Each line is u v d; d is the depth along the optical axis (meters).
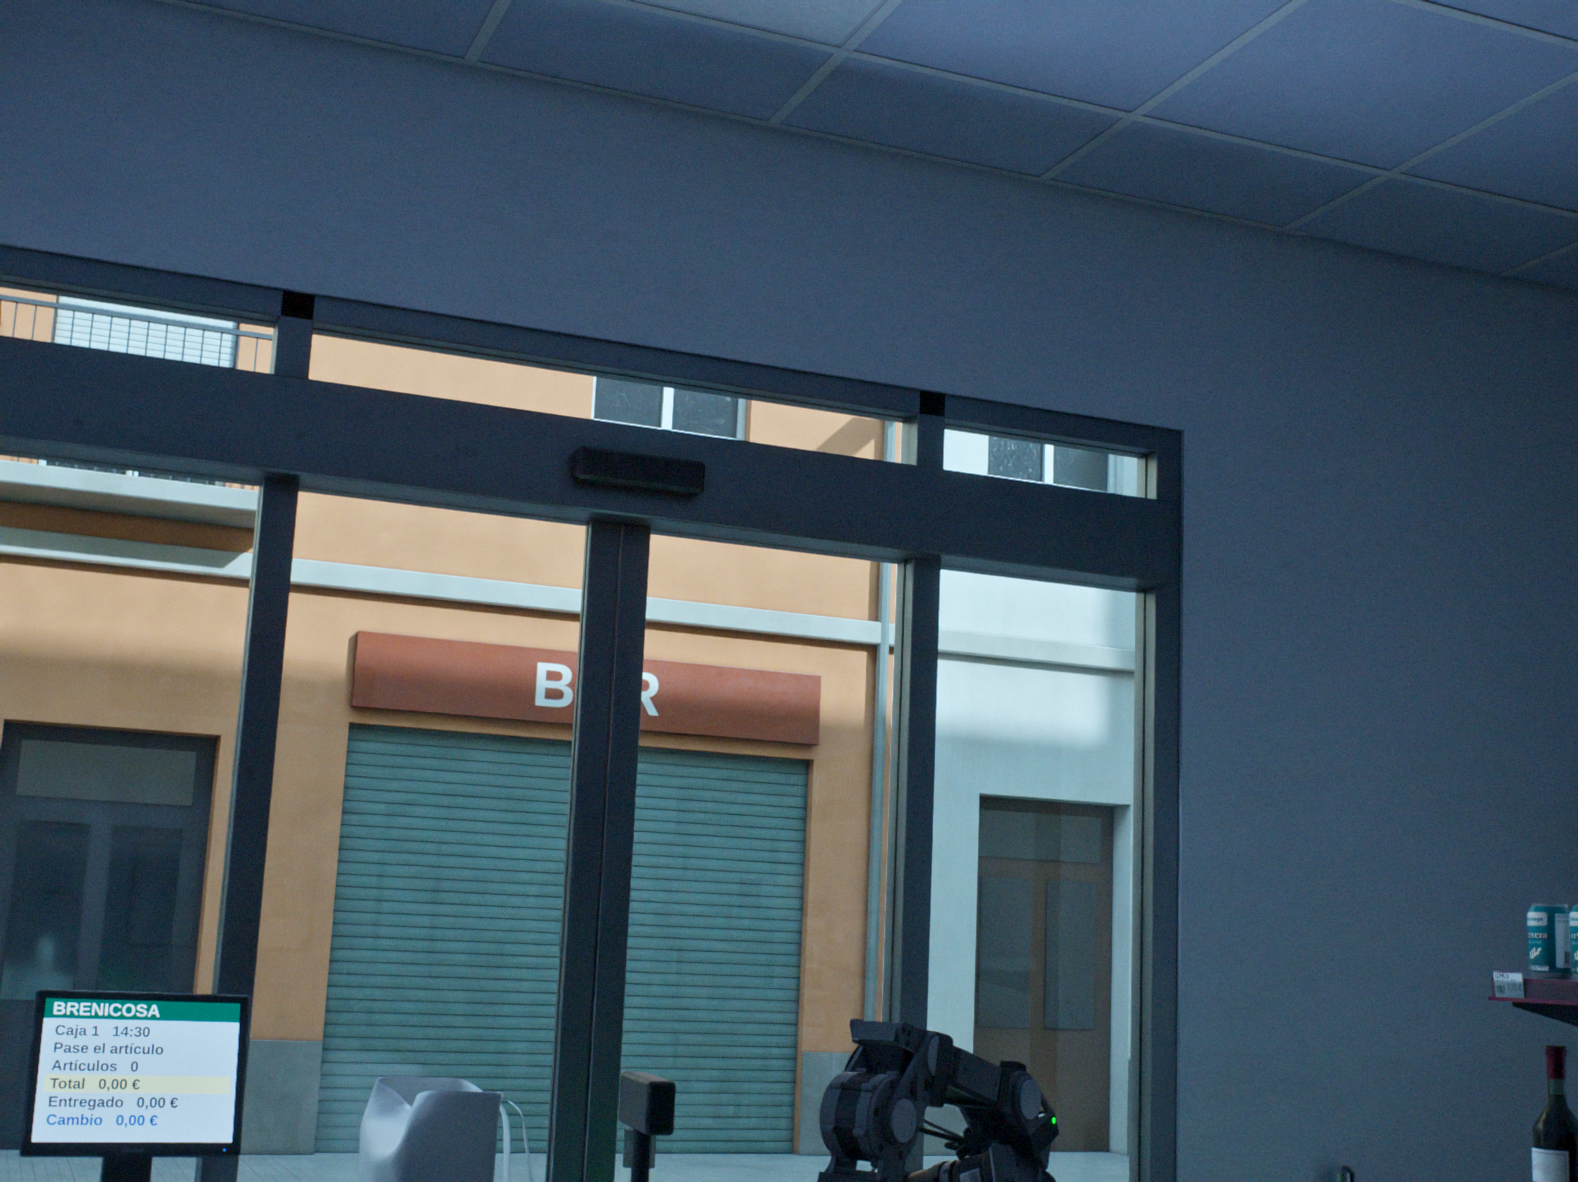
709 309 3.771
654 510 3.614
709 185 3.811
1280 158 3.934
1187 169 4.007
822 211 3.896
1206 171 4.013
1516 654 4.387
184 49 3.465
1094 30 3.427
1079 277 4.101
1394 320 4.400
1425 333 4.428
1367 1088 4.066
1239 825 4.046
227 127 3.473
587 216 3.705
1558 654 4.432
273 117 3.507
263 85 3.509
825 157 3.917
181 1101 2.949
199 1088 2.965
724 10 3.412
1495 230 4.265
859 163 3.944
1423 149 3.862
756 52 3.566
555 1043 3.501
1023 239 4.063
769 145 3.874
